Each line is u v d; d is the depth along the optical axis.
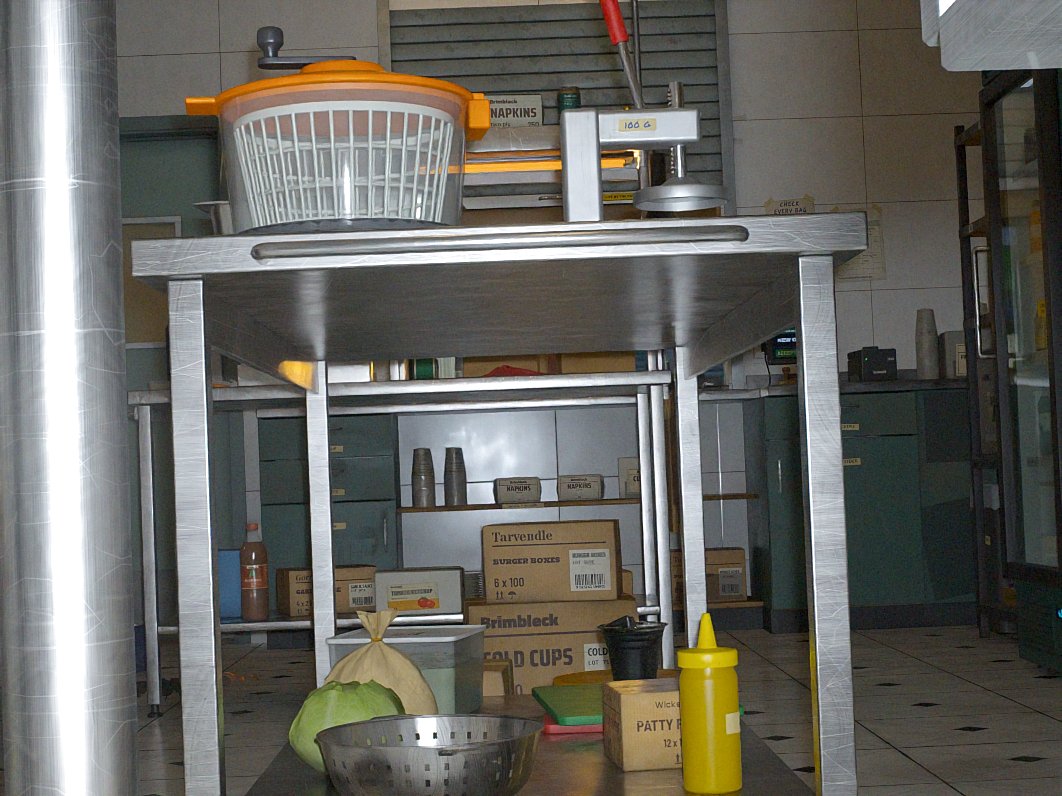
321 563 3.175
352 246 1.781
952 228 7.379
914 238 7.375
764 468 6.783
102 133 0.516
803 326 1.879
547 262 1.858
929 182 7.385
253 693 5.491
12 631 0.504
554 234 1.786
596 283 2.084
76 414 0.505
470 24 7.347
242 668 6.259
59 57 0.508
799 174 7.377
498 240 1.783
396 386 5.014
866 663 5.635
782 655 5.979
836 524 1.871
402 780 1.956
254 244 1.842
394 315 2.385
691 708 2.154
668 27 7.347
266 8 7.368
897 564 6.718
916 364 7.185
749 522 7.251
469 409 6.936
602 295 2.228
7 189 0.508
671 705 2.342
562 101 5.169
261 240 1.842
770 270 2.018
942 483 6.756
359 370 5.043
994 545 6.388
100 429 0.509
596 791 2.198
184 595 1.857
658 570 5.039
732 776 2.148
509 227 1.847
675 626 6.974
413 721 2.194
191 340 1.868
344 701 2.343
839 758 1.862
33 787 0.499
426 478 7.011
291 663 6.370
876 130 7.390
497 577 4.676
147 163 7.446
